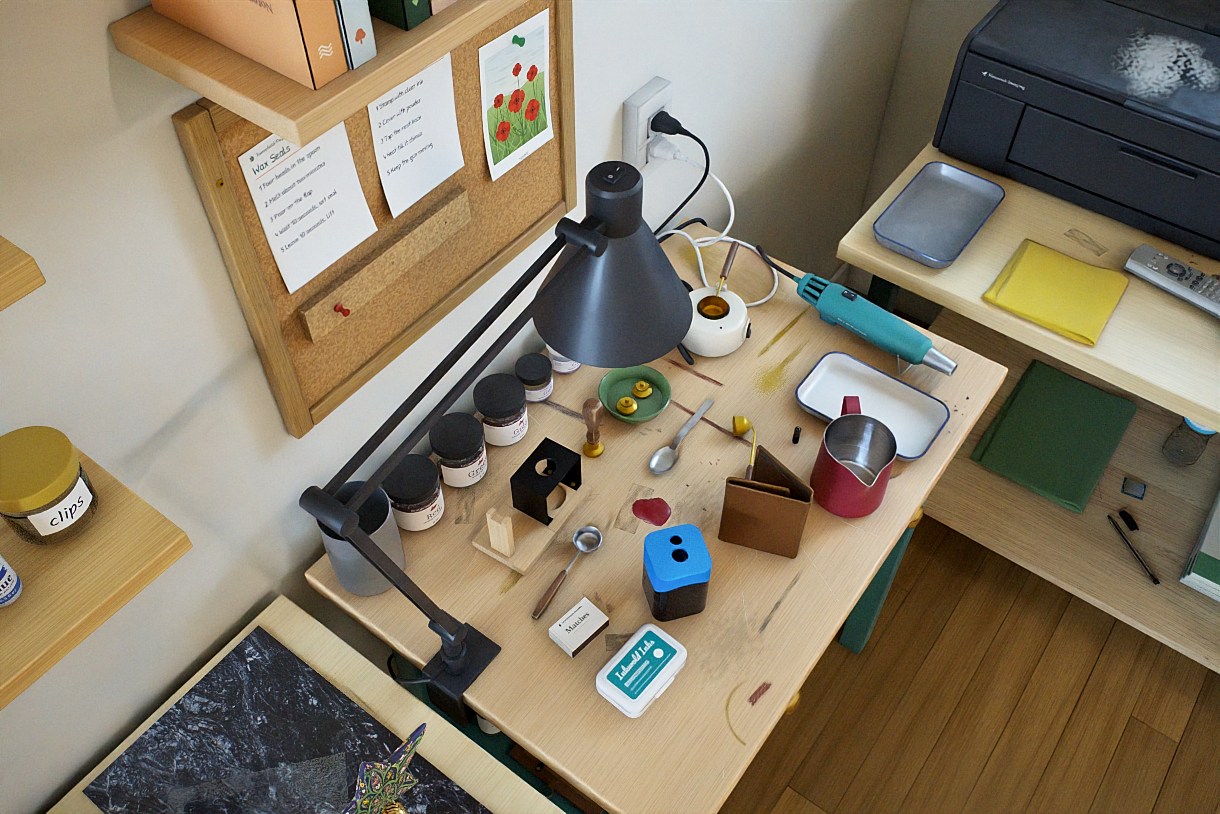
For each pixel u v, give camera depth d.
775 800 1.727
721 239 1.491
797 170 1.892
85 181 0.726
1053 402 1.998
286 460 1.059
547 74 1.096
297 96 0.633
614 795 0.987
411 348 1.148
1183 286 1.363
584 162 1.265
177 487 0.946
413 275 1.068
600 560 1.153
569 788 1.488
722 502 1.204
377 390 1.132
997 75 1.443
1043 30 1.452
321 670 1.068
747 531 1.141
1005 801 1.727
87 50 0.683
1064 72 1.386
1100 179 1.446
